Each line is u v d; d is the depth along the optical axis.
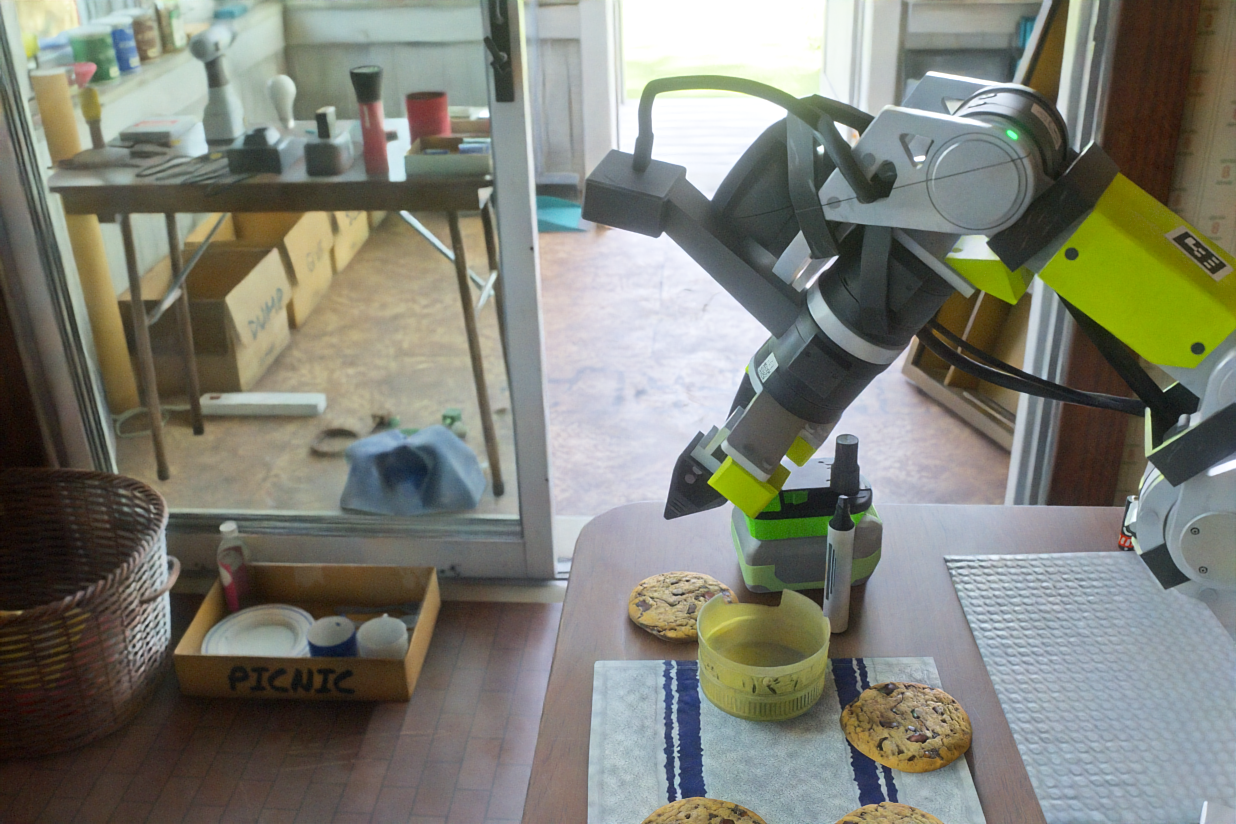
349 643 2.047
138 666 2.147
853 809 0.790
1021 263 0.531
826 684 0.900
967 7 4.108
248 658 2.024
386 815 1.818
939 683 0.897
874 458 2.717
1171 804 0.783
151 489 2.107
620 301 3.575
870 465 2.690
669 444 2.804
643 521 1.114
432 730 1.981
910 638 0.951
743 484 0.592
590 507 2.573
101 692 1.942
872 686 0.886
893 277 0.559
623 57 5.629
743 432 0.597
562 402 3.010
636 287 3.668
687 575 1.022
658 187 0.600
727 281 0.615
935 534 1.079
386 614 2.257
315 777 1.893
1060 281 0.527
